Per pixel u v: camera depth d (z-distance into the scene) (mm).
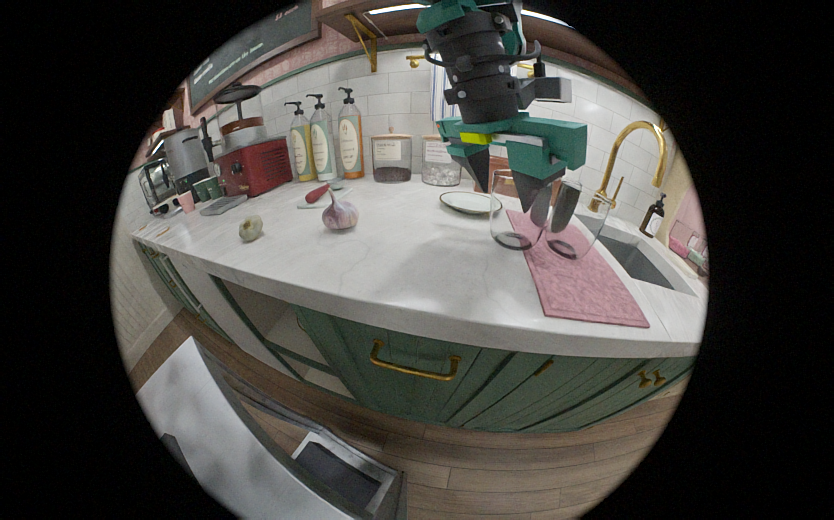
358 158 537
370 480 439
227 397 164
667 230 357
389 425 769
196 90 434
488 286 196
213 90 448
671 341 110
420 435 733
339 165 680
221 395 157
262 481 97
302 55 400
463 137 160
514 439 675
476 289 193
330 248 251
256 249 255
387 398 560
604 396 291
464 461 624
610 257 255
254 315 527
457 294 187
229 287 426
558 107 371
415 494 515
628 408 341
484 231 295
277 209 396
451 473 585
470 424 579
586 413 380
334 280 201
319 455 472
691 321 120
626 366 219
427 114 505
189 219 455
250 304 509
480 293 188
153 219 690
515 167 143
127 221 559
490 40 76
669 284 256
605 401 310
